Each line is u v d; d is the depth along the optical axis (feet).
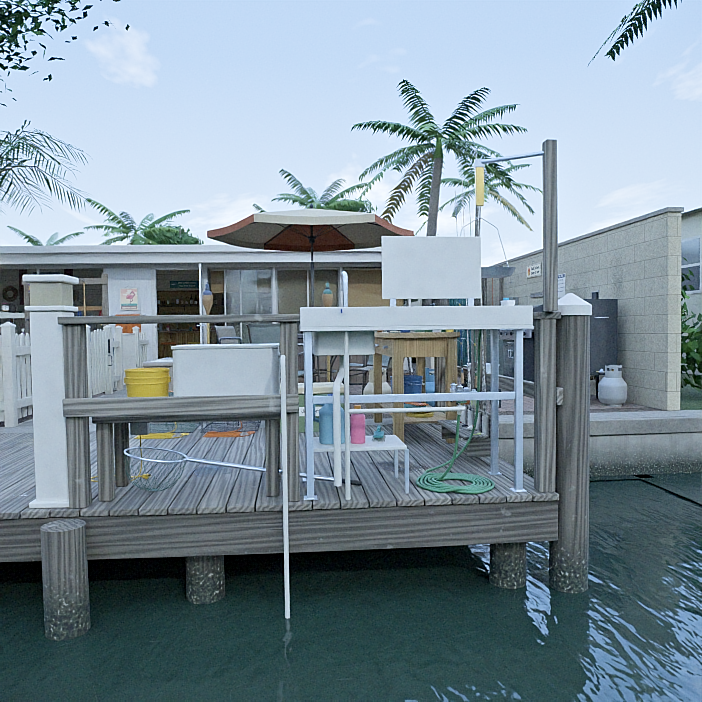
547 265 10.356
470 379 14.187
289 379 10.239
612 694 7.724
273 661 8.682
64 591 9.278
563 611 10.091
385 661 8.649
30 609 10.344
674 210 20.522
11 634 9.460
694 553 12.536
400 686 8.022
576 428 10.671
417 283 10.296
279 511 10.237
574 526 10.740
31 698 7.763
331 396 10.489
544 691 7.836
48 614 9.308
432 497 10.500
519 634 9.354
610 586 11.031
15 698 7.757
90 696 7.822
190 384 10.556
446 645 9.068
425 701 7.679
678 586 10.946
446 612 10.147
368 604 10.495
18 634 9.462
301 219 21.833
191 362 10.543
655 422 19.151
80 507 10.034
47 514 9.876
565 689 7.868
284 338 10.206
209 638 9.357
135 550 10.059
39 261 35.381
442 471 12.434
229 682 8.154
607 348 23.174
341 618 9.988
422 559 12.543
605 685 7.930
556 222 10.332
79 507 10.032
